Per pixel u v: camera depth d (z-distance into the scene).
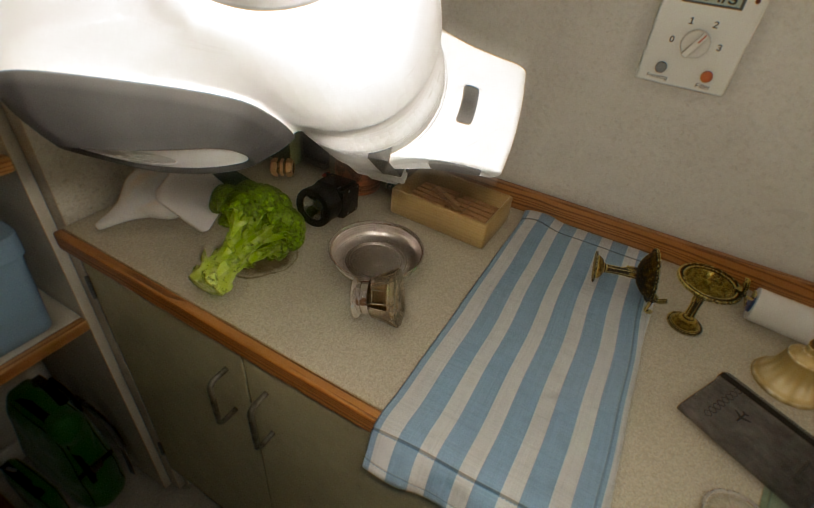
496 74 0.261
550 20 0.736
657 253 0.685
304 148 0.983
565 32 0.734
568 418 0.547
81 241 0.727
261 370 0.658
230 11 0.120
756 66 0.639
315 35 0.129
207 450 0.971
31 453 1.109
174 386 0.876
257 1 0.119
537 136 0.838
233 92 0.166
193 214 0.753
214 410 0.722
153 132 0.169
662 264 0.810
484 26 0.790
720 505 0.483
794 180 0.681
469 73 0.258
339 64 0.144
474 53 0.259
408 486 0.503
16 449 1.277
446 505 0.492
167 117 0.166
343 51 0.139
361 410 0.536
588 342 0.645
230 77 0.154
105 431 1.294
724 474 0.511
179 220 0.792
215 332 0.620
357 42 0.138
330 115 0.179
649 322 0.692
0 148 0.685
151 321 0.773
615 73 0.727
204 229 0.766
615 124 0.764
